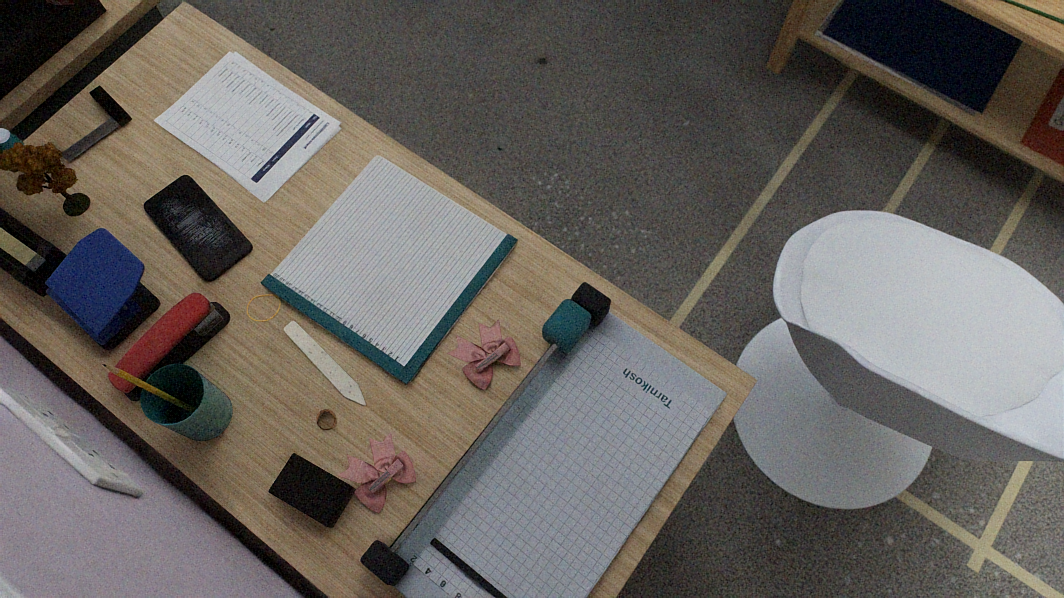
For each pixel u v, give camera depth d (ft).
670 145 6.408
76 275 3.148
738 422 5.520
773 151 6.387
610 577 2.880
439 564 2.848
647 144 6.412
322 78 6.656
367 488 2.982
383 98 6.580
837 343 3.382
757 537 5.262
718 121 6.495
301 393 3.139
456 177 6.296
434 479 3.013
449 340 3.223
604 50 6.765
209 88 3.680
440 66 6.702
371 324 3.228
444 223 3.402
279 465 3.033
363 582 2.874
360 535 2.936
